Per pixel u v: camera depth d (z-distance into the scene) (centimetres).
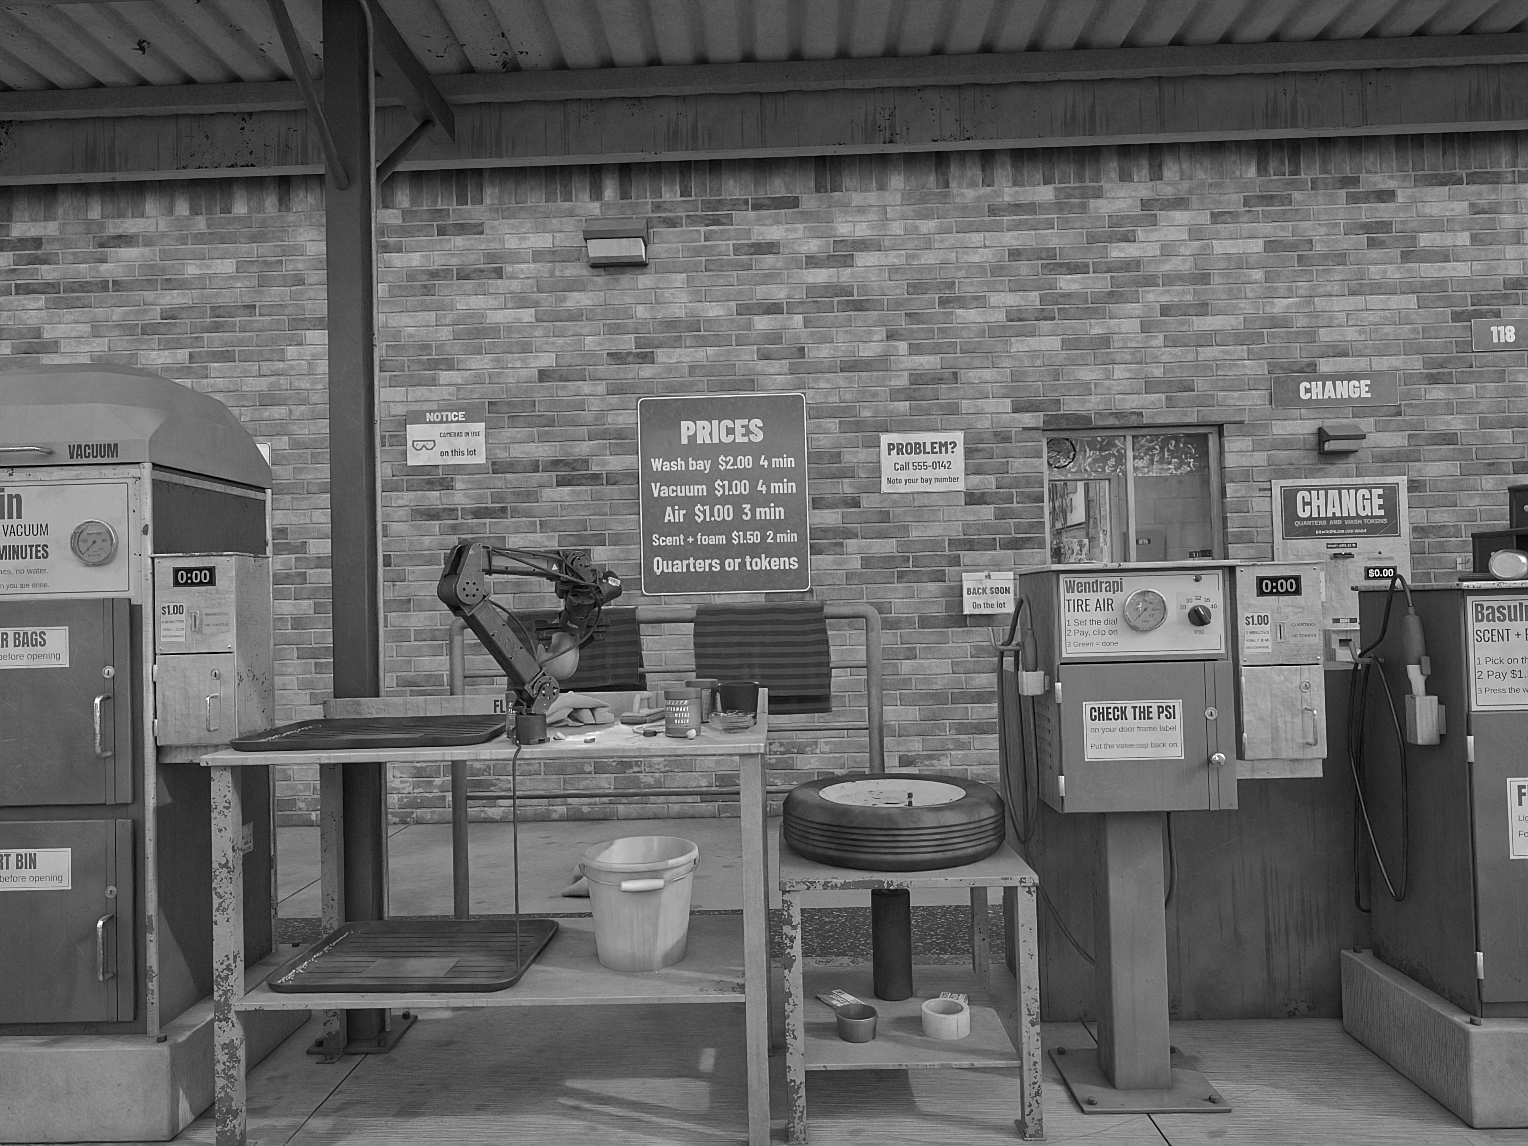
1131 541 505.8
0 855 210.6
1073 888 251.1
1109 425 501.1
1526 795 200.8
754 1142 193.3
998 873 199.6
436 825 501.8
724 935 228.8
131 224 515.7
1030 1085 196.9
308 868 423.6
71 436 212.8
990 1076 223.2
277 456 511.2
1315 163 501.8
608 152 340.1
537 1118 210.0
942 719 500.1
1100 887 219.7
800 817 212.3
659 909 207.2
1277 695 205.3
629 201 509.8
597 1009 266.1
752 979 194.0
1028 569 223.2
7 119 330.0
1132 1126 200.7
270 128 343.1
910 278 505.4
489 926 236.8
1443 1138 193.4
